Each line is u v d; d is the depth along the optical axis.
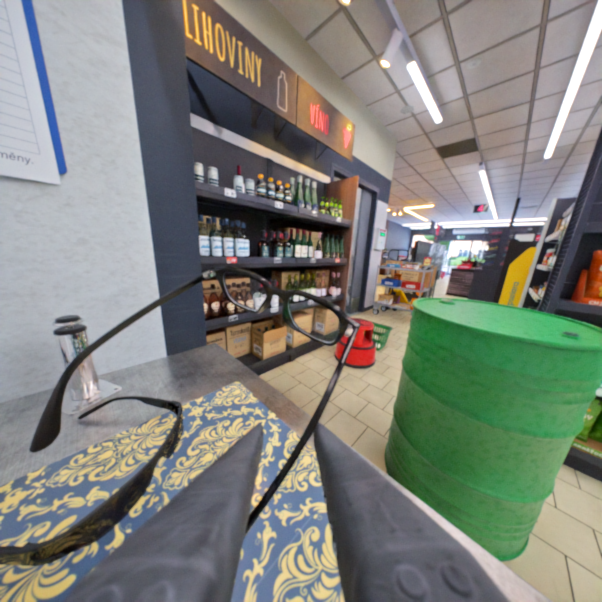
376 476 0.065
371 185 3.309
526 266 2.960
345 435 1.290
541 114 2.807
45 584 0.135
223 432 0.252
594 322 1.166
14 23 0.237
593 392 0.628
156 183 0.962
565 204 2.432
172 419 0.267
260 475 0.207
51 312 0.306
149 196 0.954
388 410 1.516
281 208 1.627
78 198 0.302
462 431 0.733
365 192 3.373
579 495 1.022
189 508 0.052
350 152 2.173
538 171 4.568
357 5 1.679
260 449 0.095
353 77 2.370
